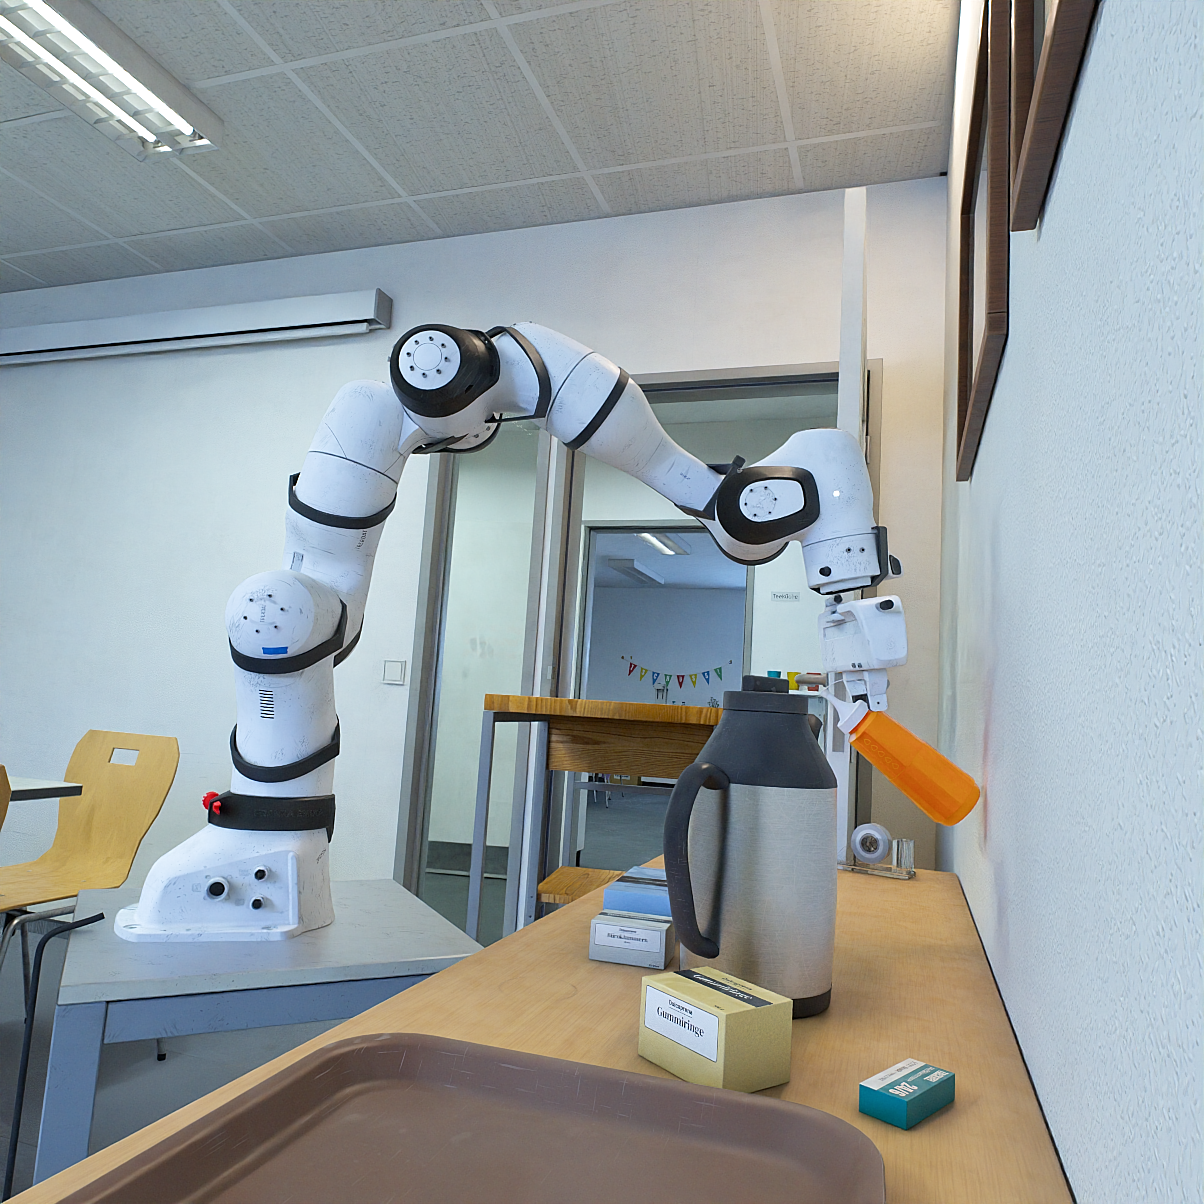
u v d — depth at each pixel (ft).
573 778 9.221
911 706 8.118
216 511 10.969
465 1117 1.572
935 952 2.992
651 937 2.610
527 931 2.932
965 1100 1.810
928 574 8.222
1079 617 1.549
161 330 11.213
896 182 8.805
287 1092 1.516
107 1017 2.491
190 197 9.906
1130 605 1.198
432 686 9.873
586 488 17.021
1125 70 1.295
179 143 8.571
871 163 8.551
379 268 10.670
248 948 2.898
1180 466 0.990
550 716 7.908
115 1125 6.390
